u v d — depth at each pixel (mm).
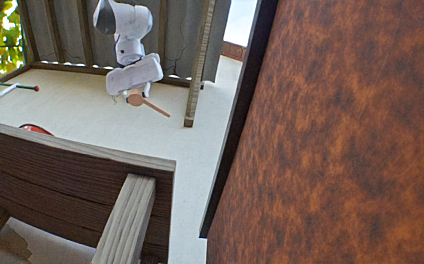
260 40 240
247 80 270
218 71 2445
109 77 631
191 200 840
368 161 68
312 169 109
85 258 537
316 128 112
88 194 385
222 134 1305
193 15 1558
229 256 245
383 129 63
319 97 113
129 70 624
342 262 67
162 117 1351
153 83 1809
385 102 63
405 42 52
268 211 159
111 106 1357
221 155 349
